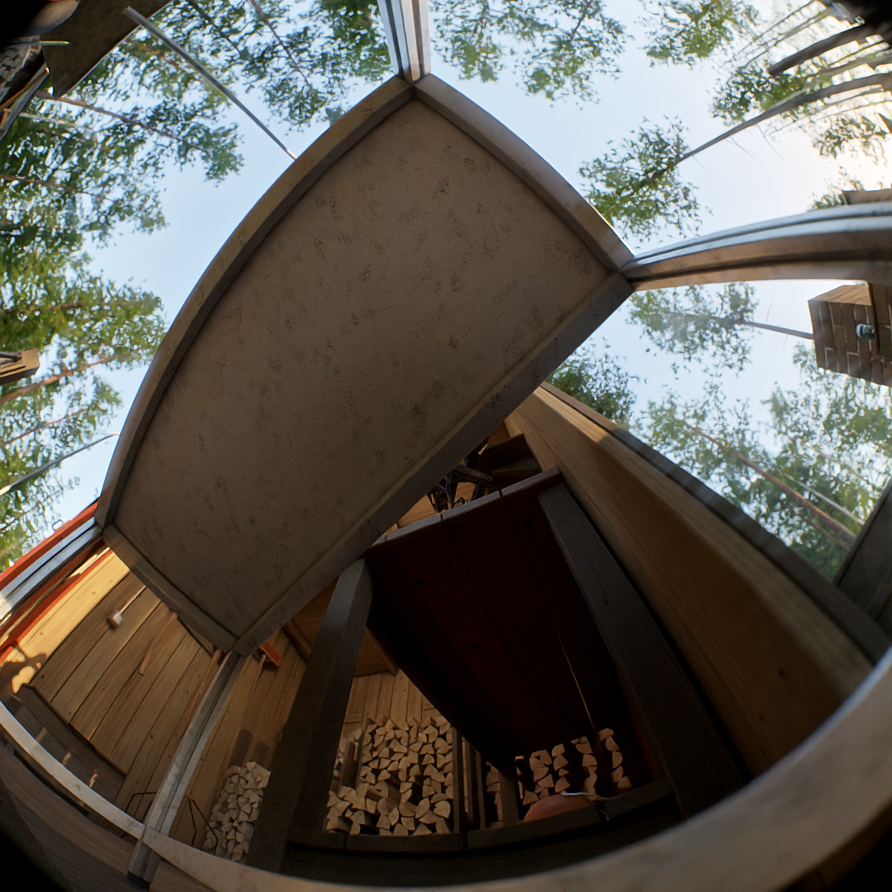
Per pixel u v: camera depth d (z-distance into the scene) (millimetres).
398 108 400
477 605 839
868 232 84
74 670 900
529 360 484
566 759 1369
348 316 499
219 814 1037
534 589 827
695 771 174
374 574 798
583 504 630
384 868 184
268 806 260
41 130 3612
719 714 211
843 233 105
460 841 199
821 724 74
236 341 505
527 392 496
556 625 868
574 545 547
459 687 942
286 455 561
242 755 1556
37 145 4274
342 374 524
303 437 552
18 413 14022
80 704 815
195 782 1133
